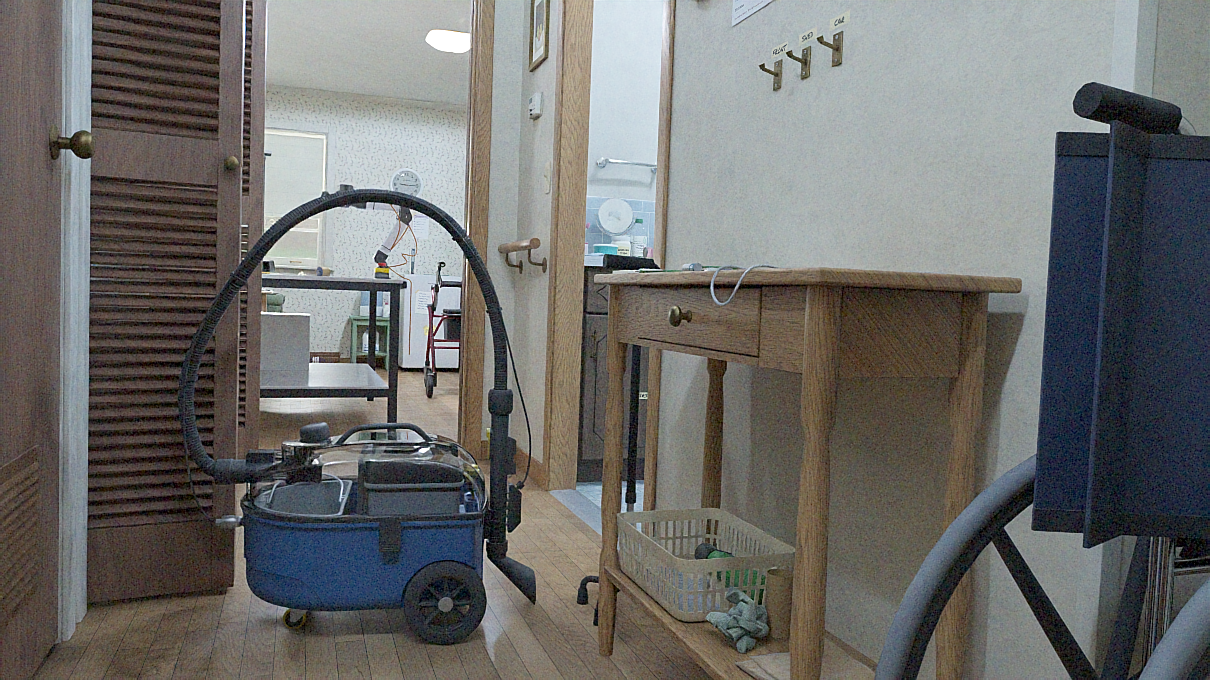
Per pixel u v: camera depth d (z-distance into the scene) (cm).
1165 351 73.6
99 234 184.7
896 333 107.6
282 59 654.9
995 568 114.9
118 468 189.2
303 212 181.0
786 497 164.1
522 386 357.4
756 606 140.8
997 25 116.5
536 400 336.2
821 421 103.5
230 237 196.3
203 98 197.9
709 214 197.3
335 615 189.9
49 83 156.1
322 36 590.4
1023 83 112.1
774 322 113.6
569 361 316.3
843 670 124.1
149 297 191.4
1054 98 107.4
